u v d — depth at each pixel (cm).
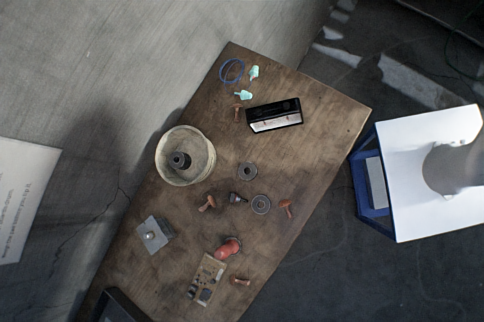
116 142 65.5
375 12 158.8
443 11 126.2
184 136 81.0
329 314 138.3
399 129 73.0
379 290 133.3
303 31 140.4
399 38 152.1
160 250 79.7
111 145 64.4
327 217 148.5
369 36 157.7
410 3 132.4
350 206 146.0
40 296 62.9
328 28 165.8
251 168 75.0
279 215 72.1
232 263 73.2
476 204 63.1
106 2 42.2
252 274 71.3
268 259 70.9
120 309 79.9
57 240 61.2
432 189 67.3
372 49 156.0
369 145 148.3
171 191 81.7
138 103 65.5
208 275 73.9
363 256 139.3
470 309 115.3
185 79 77.3
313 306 141.6
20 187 44.2
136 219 83.6
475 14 120.3
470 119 67.1
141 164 80.3
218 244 75.2
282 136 75.3
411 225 67.9
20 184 43.9
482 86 132.9
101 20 43.6
